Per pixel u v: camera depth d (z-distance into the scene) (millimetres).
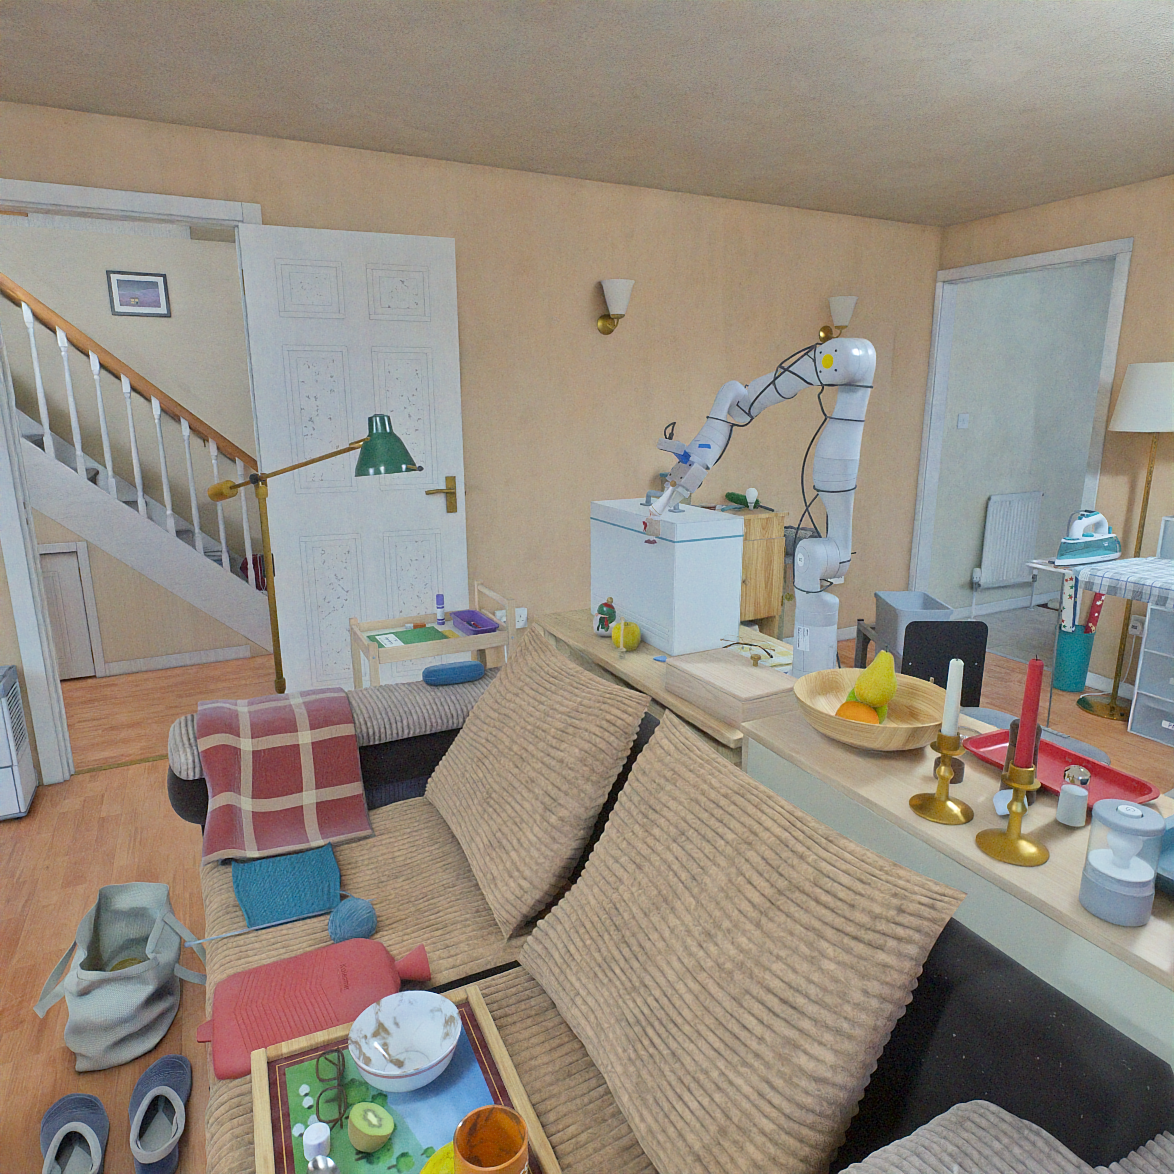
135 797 2785
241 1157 982
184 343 4648
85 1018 1621
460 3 1859
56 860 2404
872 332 4227
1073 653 3711
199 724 1705
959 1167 746
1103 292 5023
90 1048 1630
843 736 1303
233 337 4756
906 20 1949
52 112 2511
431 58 2157
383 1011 1098
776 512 3675
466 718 1922
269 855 1601
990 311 4598
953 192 3570
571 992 1079
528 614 3638
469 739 1694
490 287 3253
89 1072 1643
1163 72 2264
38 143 2511
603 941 1086
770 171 3234
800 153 2999
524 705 1586
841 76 2285
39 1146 1480
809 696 1474
